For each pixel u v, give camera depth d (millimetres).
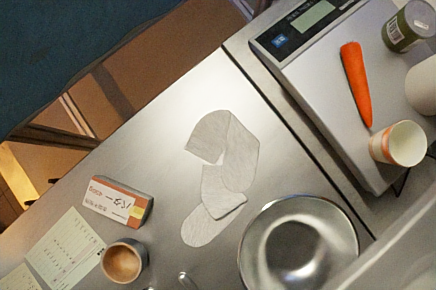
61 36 543
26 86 582
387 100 655
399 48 632
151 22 768
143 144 750
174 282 735
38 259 736
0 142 692
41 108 758
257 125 753
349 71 632
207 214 741
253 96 756
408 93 643
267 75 758
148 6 651
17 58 501
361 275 274
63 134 1064
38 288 732
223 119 751
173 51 1624
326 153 750
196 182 746
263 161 749
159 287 734
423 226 276
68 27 533
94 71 1619
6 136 716
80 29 563
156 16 705
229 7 1636
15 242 738
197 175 747
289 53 694
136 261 728
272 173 748
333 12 704
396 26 592
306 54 659
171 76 1618
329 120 653
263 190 746
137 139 751
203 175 745
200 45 1626
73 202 743
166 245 739
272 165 748
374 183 647
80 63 675
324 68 658
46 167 1595
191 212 741
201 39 1627
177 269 737
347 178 747
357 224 742
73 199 744
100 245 738
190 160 749
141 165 748
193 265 737
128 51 1624
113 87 1615
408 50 636
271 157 749
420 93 601
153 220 742
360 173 652
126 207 684
